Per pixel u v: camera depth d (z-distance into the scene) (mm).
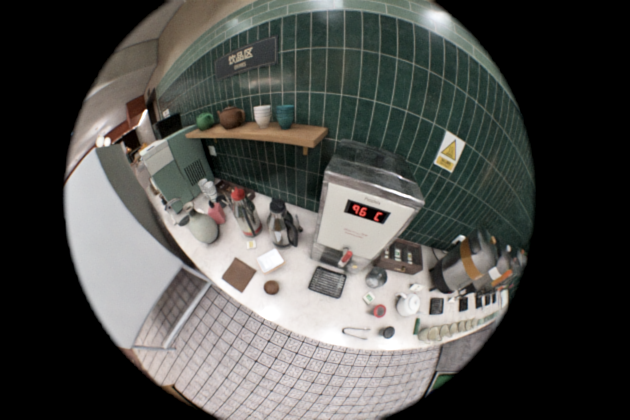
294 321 427
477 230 224
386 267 569
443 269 368
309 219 859
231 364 496
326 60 332
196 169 915
